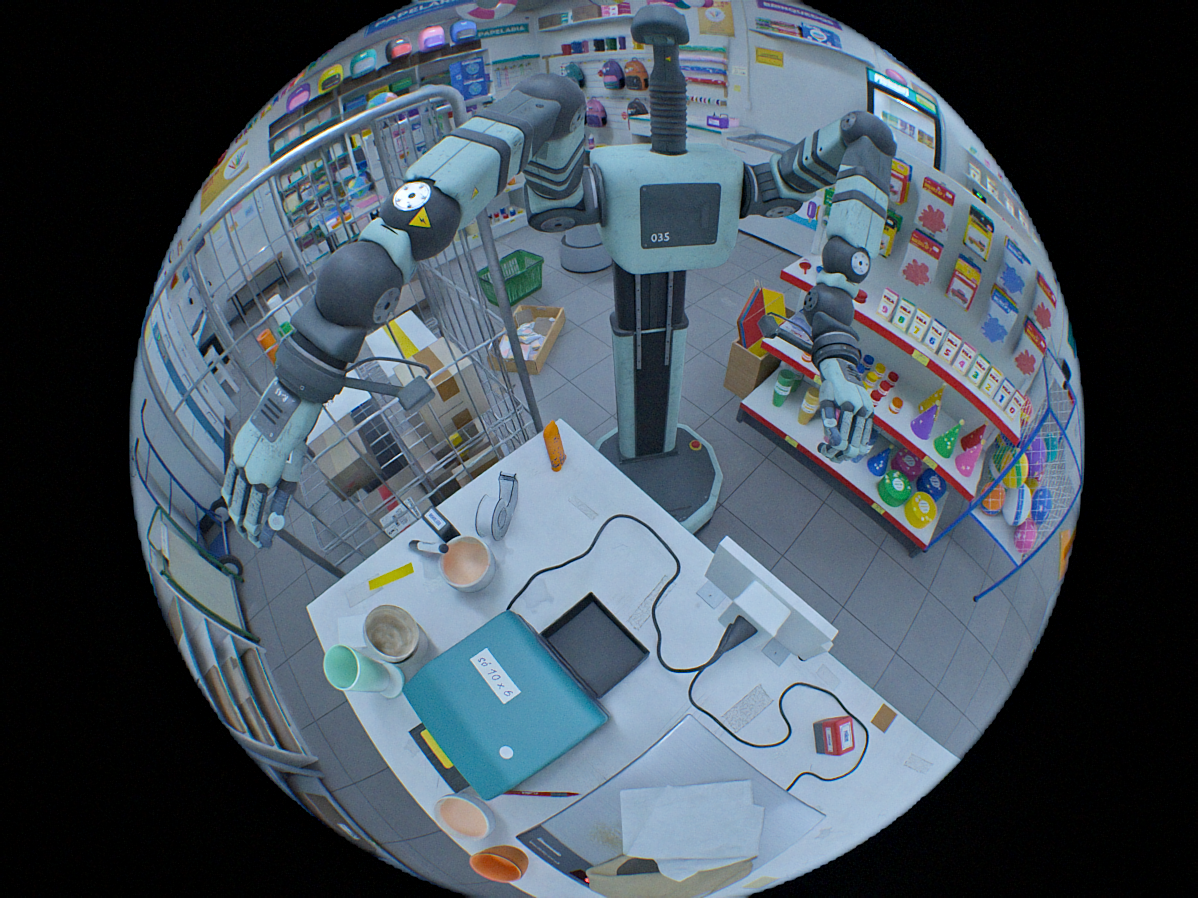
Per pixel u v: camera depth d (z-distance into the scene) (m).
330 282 0.222
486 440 1.441
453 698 0.396
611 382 2.144
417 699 0.403
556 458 0.722
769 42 1.975
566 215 0.612
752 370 1.846
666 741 0.414
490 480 0.748
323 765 0.942
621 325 1.060
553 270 2.915
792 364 1.527
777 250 3.013
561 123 0.337
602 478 0.737
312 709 1.124
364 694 0.499
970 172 1.388
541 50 3.739
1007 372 0.939
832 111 2.189
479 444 1.432
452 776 0.398
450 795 0.361
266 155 2.346
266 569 1.536
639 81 3.142
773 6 1.416
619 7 2.356
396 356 1.056
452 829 0.330
